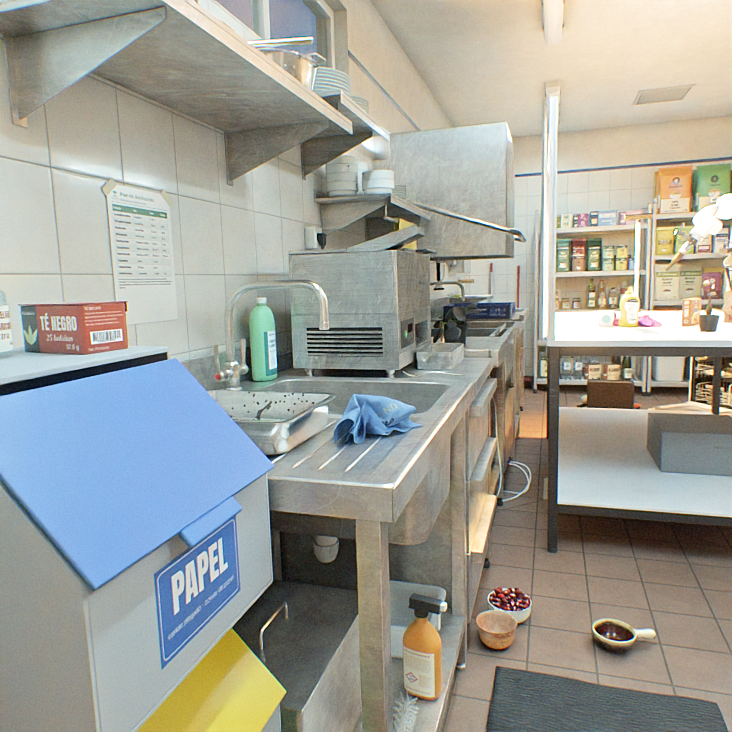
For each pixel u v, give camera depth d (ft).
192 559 2.250
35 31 3.283
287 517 4.613
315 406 3.584
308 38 4.588
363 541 2.826
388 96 10.984
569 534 8.751
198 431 2.593
